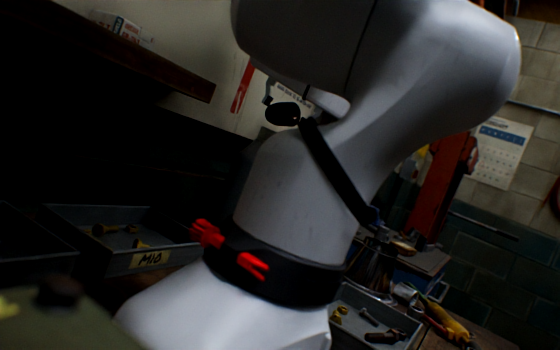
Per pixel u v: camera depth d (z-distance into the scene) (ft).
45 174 1.896
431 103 1.031
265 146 1.159
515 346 2.856
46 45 1.619
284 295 1.037
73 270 1.523
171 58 2.169
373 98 1.045
